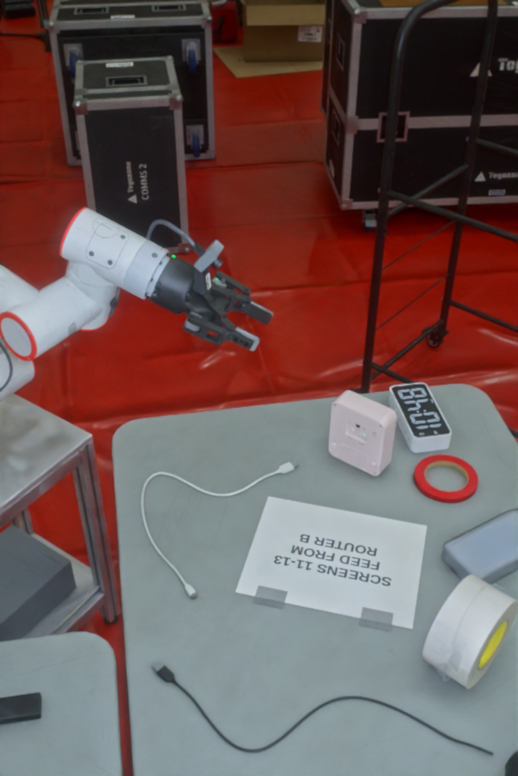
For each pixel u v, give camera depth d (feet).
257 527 4.751
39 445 5.783
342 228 12.506
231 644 4.156
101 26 12.829
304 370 9.835
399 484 5.015
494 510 4.852
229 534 4.710
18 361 5.535
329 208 13.004
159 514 4.826
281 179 13.799
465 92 11.060
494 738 3.771
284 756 3.708
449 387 5.728
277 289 11.195
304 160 14.381
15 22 20.826
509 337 10.359
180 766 3.671
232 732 3.796
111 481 8.425
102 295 4.143
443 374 9.782
